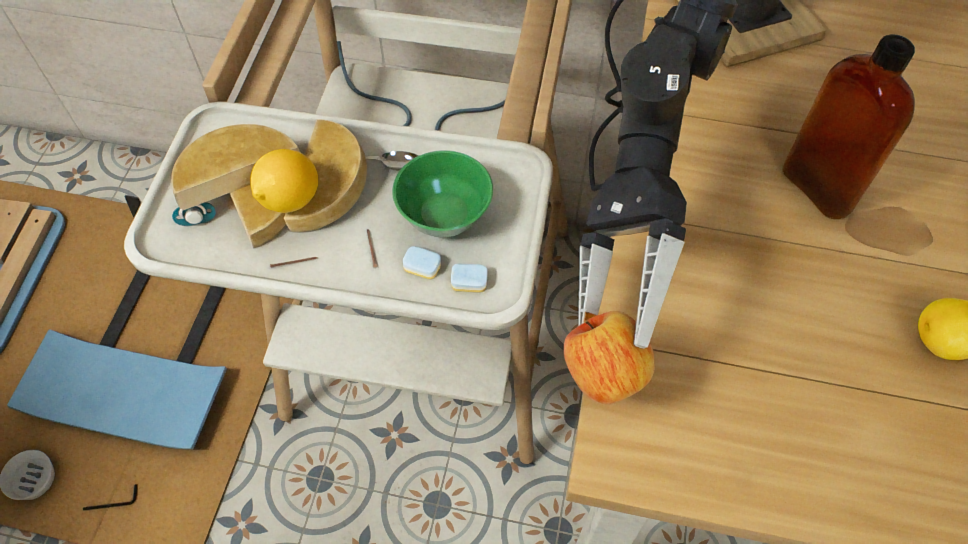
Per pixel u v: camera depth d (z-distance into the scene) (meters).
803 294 0.829
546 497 1.471
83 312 1.665
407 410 1.559
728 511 0.713
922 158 0.924
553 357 1.619
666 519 0.729
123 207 1.805
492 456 1.511
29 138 1.922
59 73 1.726
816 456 0.739
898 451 0.741
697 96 0.974
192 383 1.556
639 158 0.721
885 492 0.721
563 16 0.997
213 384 1.533
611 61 0.765
